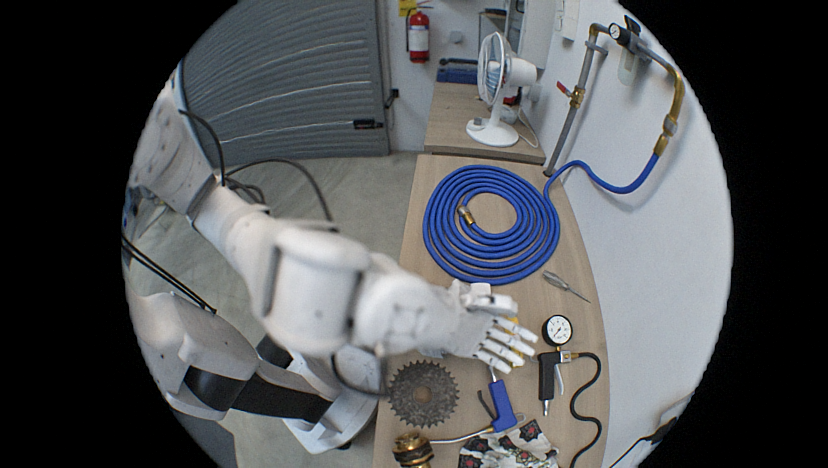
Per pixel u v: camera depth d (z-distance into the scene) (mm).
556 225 561
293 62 1430
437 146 808
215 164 2308
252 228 206
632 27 145
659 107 227
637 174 337
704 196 158
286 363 849
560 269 503
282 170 2178
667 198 257
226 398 270
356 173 2092
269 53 1308
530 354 305
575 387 352
